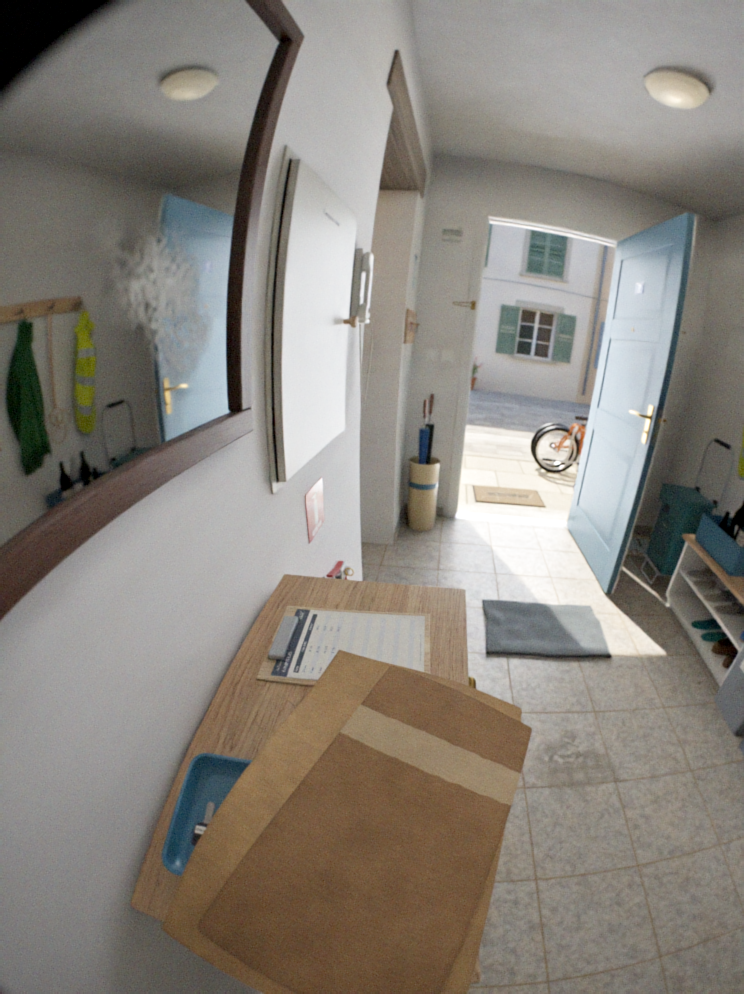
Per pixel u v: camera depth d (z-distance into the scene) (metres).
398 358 1.980
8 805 0.098
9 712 0.129
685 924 0.733
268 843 0.269
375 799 0.350
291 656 0.520
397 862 0.297
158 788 0.300
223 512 0.481
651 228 1.593
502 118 1.219
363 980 0.189
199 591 0.430
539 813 1.118
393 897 0.265
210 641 0.457
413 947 0.225
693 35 0.339
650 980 0.586
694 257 2.048
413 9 0.411
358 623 0.603
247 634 0.574
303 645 0.543
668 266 1.514
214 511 0.457
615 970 0.633
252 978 0.163
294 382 0.621
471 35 0.575
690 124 0.901
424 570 2.314
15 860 0.079
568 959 0.679
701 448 2.431
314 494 0.878
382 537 2.507
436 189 1.845
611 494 2.262
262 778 0.328
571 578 2.412
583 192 1.858
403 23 0.435
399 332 1.910
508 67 0.778
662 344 1.654
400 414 2.257
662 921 0.756
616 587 2.373
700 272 2.101
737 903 0.758
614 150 1.364
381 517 2.438
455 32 0.557
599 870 0.934
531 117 1.179
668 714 1.518
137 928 0.174
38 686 0.165
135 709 0.289
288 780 0.339
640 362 1.888
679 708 1.548
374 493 2.359
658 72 0.605
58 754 0.171
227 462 0.476
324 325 0.710
